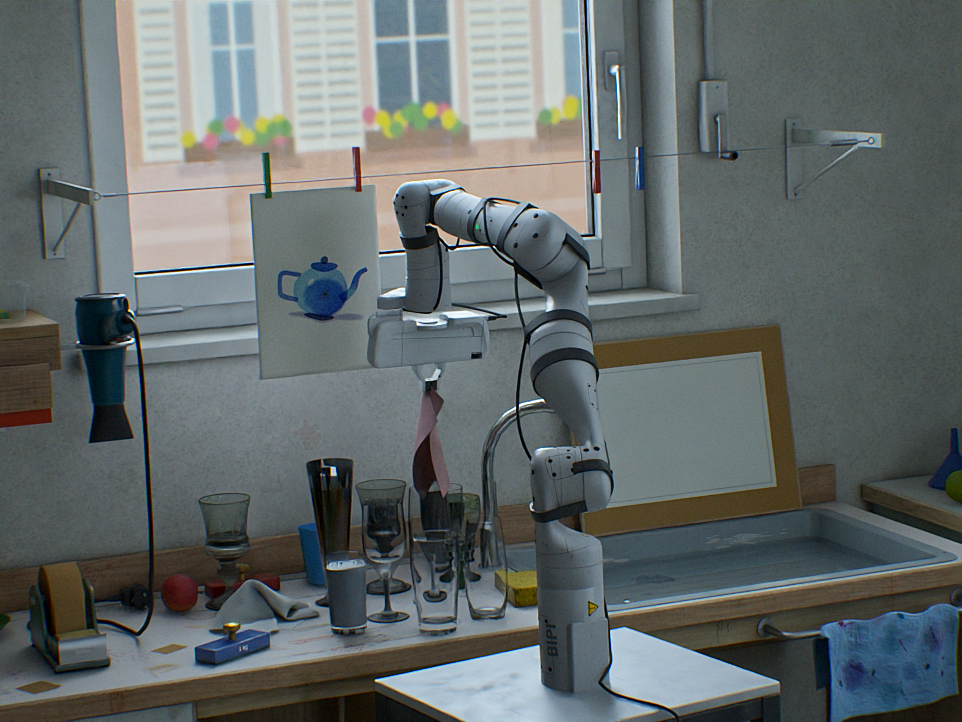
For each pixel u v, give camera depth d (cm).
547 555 319.5
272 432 406.4
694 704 313.7
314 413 408.9
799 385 444.4
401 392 414.5
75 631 356.0
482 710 314.0
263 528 407.9
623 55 435.2
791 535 436.5
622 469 426.4
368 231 376.7
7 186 384.3
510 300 435.1
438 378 377.0
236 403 403.4
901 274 449.8
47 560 394.3
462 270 428.4
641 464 427.8
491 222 351.2
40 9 382.8
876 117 443.6
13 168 384.3
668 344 431.5
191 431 401.0
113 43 399.5
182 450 400.8
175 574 399.7
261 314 371.7
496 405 421.6
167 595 382.0
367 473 413.9
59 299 389.7
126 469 397.5
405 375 414.3
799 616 386.4
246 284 413.5
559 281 346.1
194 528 403.3
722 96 426.9
